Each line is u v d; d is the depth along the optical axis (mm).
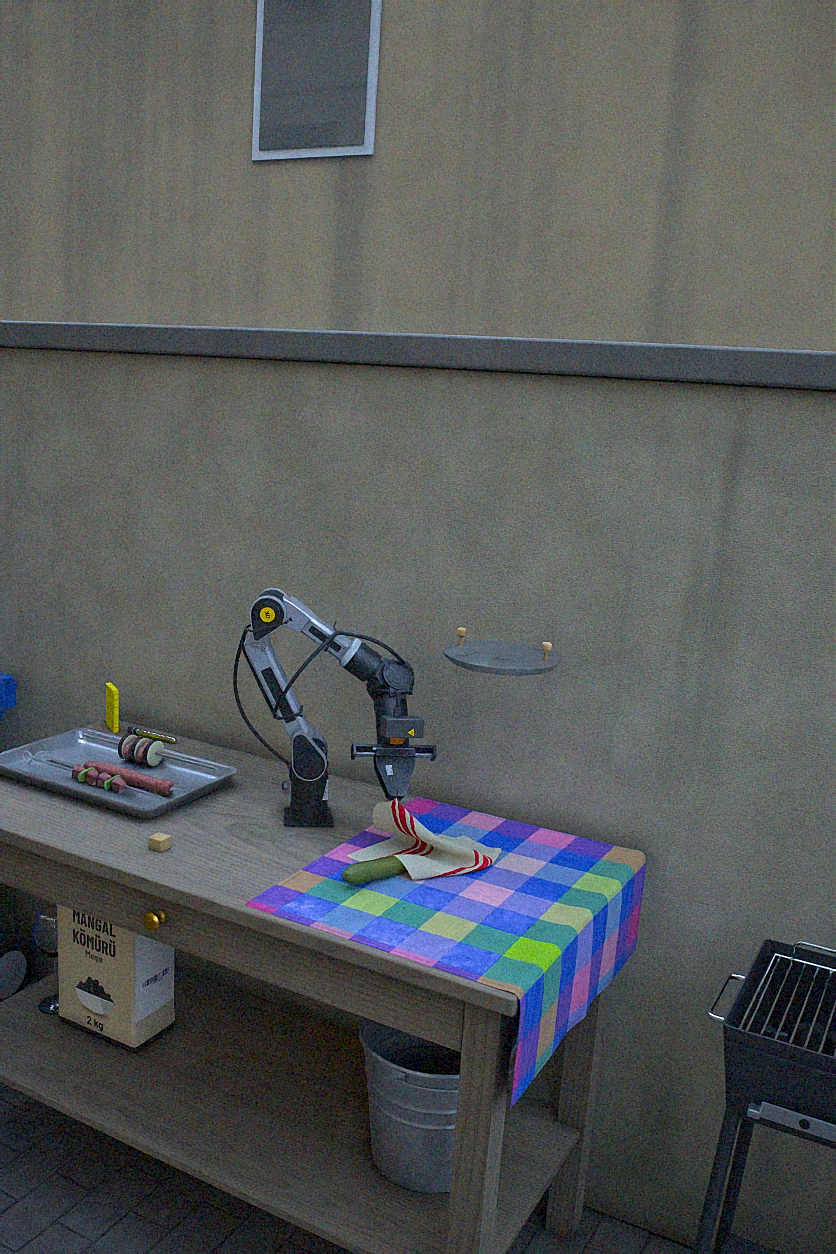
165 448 2410
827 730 1840
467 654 1821
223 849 1908
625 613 1975
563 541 2009
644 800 2016
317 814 2030
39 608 2676
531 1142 2030
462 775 2189
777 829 1908
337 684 2296
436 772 2217
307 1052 2266
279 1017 2386
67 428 2538
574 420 1961
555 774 2092
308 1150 1971
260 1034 2318
